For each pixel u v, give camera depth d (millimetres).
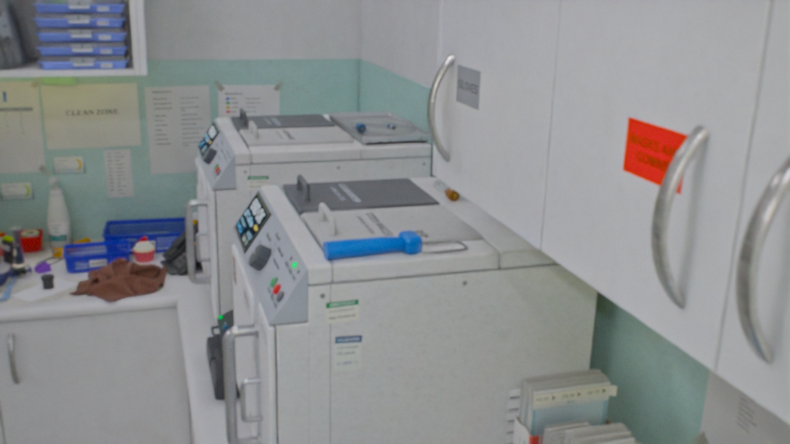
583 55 811
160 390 2415
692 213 664
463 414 1341
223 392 1768
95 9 2270
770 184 552
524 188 957
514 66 962
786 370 574
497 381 1341
